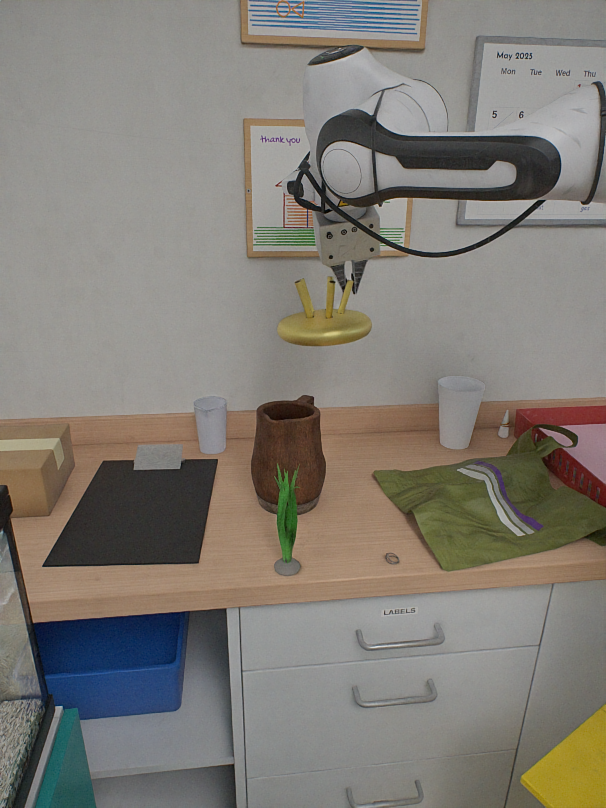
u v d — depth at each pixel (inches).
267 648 35.23
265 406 38.54
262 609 34.04
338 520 38.13
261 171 41.75
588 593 36.67
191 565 33.67
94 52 38.28
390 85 25.50
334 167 24.28
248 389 48.61
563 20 40.87
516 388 51.62
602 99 20.27
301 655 35.78
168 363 46.93
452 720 39.67
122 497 40.24
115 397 47.49
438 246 45.93
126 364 46.55
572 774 28.26
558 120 20.72
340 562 34.06
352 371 49.12
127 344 45.94
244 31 38.37
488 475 40.39
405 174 23.30
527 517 38.29
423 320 48.14
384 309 47.37
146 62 38.84
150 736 40.49
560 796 27.26
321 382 49.16
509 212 45.01
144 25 38.04
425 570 33.46
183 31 38.42
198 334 46.32
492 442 49.28
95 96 39.24
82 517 37.91
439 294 47.45
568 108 20.81
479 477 40.54
